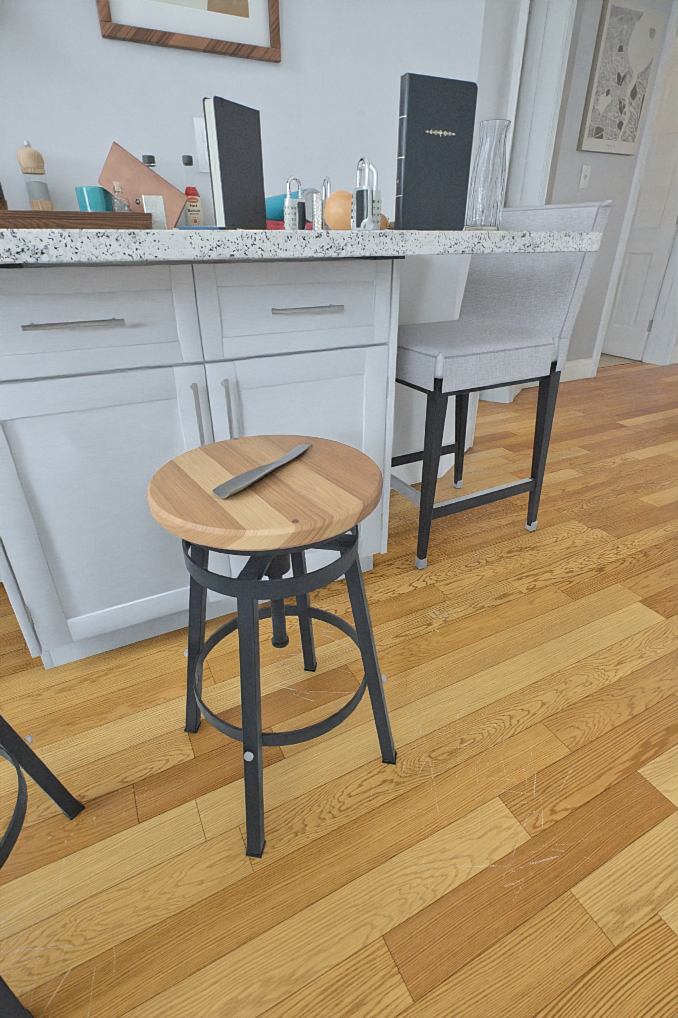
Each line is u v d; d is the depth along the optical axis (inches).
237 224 39.17
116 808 35.75
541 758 39.10
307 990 27.08
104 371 37.15
